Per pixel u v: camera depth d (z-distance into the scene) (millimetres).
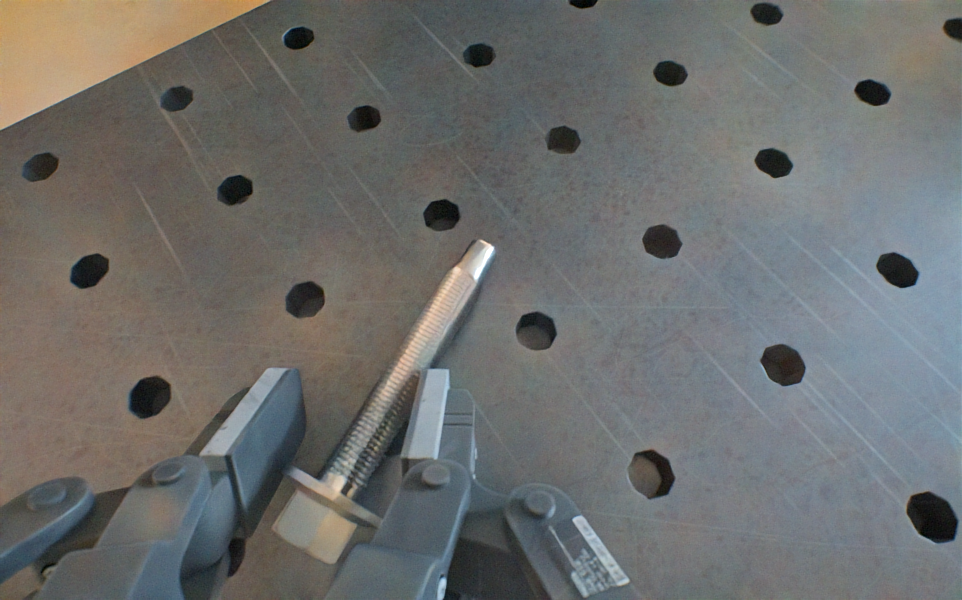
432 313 145
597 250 165
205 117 189
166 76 197
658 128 183
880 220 167
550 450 142
